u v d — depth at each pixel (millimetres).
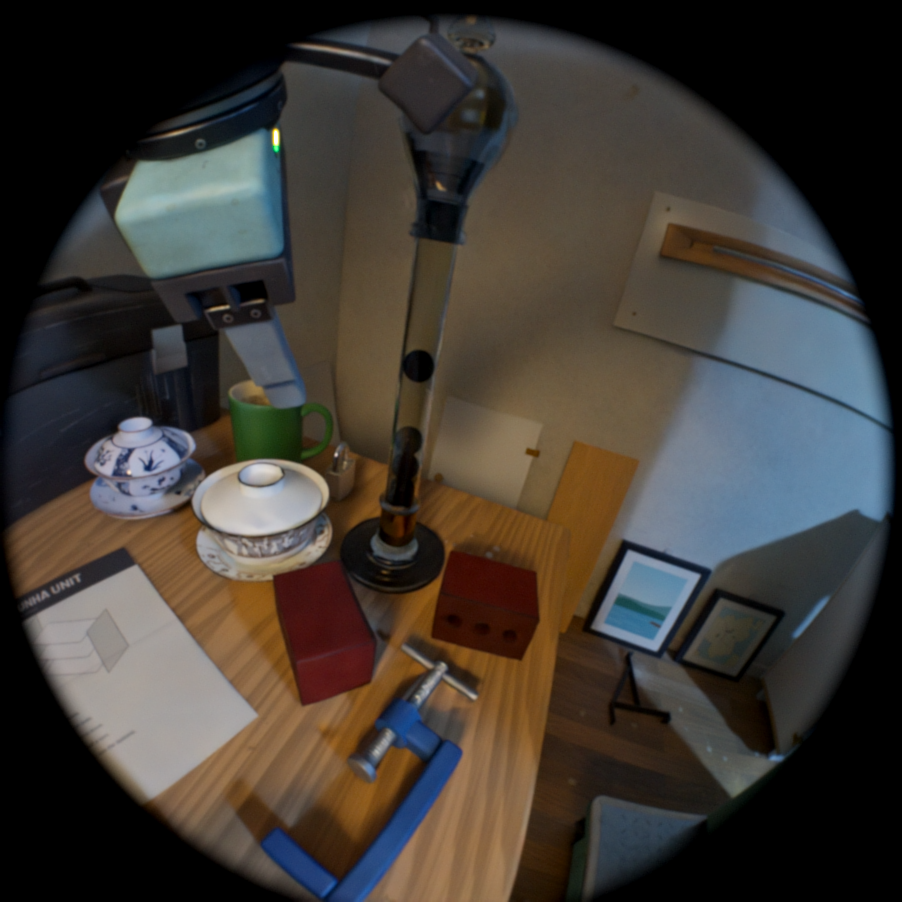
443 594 283
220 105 96
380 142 934
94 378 352
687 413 972
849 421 828
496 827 202
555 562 413
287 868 151
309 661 223
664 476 1061
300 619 244
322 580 275
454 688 265
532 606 288
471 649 306
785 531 998
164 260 112
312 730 233
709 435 974
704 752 968
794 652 1025
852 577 883
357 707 251
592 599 1318
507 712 266
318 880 149
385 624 312
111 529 336
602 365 997
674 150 741
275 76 105
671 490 1070
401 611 326
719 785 881
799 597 1057
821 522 950
